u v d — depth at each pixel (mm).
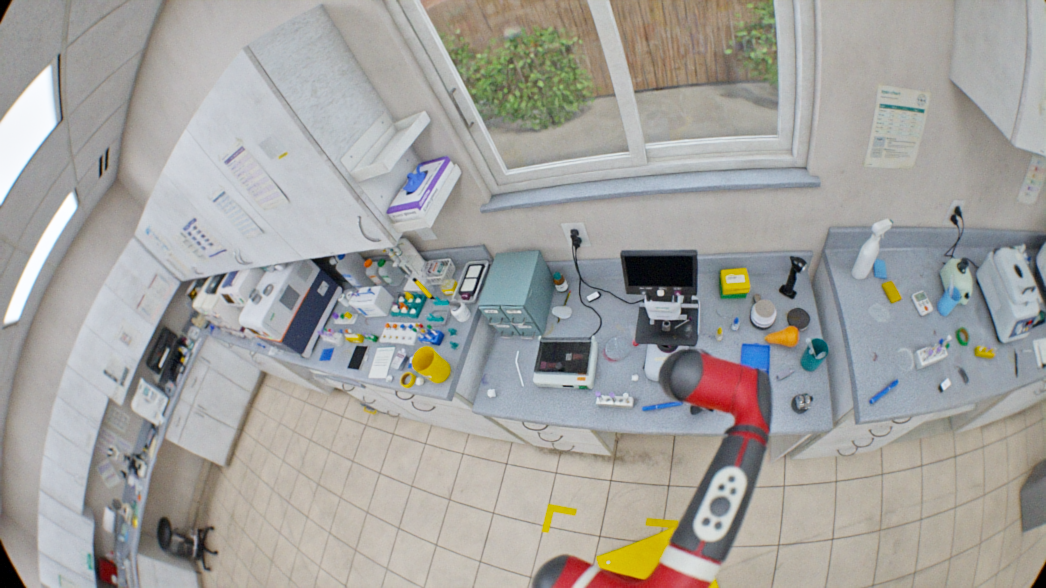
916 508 773
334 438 2406
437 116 1025
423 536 1732
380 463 2143
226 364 2752
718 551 341
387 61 883
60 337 1210
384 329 1532
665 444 1647
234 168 917
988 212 522
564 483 1708
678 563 351
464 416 1547
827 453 1105
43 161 395
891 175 697
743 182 922
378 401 1917
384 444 2230
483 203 1304
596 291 1434
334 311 1804
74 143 632
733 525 359
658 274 819
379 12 754
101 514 1120
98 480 1265
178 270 2237
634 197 1117
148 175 1677
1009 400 428
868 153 688
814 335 969
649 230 1216
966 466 668
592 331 1329
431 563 1610
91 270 1634
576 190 1160
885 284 813
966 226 631
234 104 690
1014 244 473
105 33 362
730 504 369
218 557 1902
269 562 1804
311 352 1662
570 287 1495
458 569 1551
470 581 1488
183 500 2227
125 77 766
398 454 2146
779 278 1148
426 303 1559
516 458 1888
